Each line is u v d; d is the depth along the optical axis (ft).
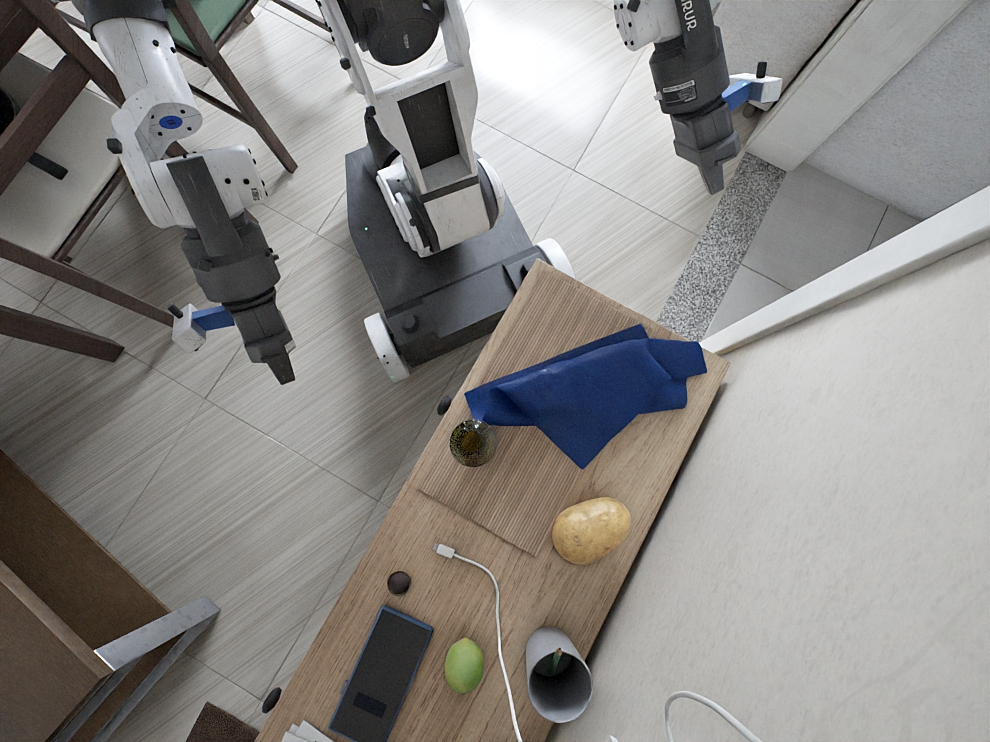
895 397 1.251
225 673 4.457
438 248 3.115
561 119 5.428
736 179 5.351
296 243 5.138
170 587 4.567
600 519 1.986
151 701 4.411
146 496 4.695
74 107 3.726
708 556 1.695
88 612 4.026
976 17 3.566
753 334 2.277
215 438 4.796
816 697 1.011
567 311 2.338
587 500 2.110
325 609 4.564
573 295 2.351
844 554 1.139
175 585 4.571
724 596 1.488
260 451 4.784
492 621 2.116
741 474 1.778
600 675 1.993
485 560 2.156
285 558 4.628
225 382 4.890
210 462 4.758
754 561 1.440
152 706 4.404
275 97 5.409
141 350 4.922
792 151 5.109
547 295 2.349
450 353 4.979
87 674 3.116
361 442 4.816
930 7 3.486
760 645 1.238
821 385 1.595
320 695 2.056
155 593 4.556
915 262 1.417
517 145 5.369
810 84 4.399
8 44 2.980
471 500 2.188
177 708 4.406
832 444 1.387
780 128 4.943
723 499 1.805
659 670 1.608
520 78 5.502
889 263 1.524
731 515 1.695
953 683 0.790
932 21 3.551
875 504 1.131
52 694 3.093
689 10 1.837
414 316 4.224
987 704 0.734
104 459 4.743
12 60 3.780
